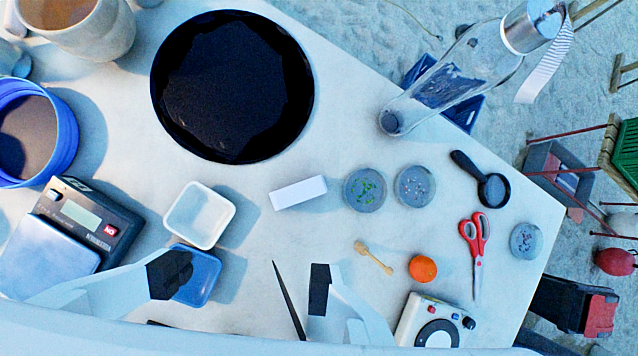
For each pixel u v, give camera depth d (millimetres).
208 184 294
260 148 305
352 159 330
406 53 1164
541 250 394
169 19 287
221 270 295
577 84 1403
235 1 302
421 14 1185
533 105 1320
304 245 315
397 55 1154
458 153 343
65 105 256
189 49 290
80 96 266
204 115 293
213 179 295
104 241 240
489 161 374
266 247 306
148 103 282
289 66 313
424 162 351
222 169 297
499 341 375
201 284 288
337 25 1098
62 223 232
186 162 289
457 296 359
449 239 357
